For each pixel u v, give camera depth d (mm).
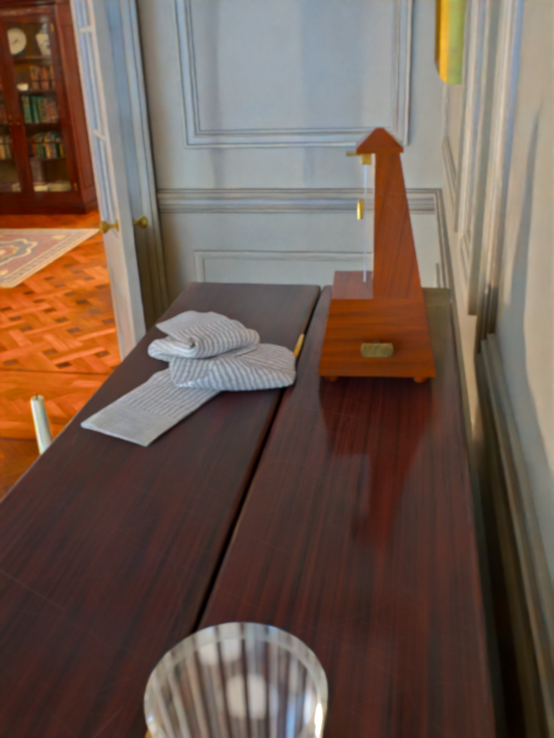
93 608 436
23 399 3616
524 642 497
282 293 938
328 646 402
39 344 4256
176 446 604
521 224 681
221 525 505
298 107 2627
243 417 644
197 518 513
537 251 589
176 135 2753
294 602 434
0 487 2911
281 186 2765
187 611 431
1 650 408
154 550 483
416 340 668
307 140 2664
